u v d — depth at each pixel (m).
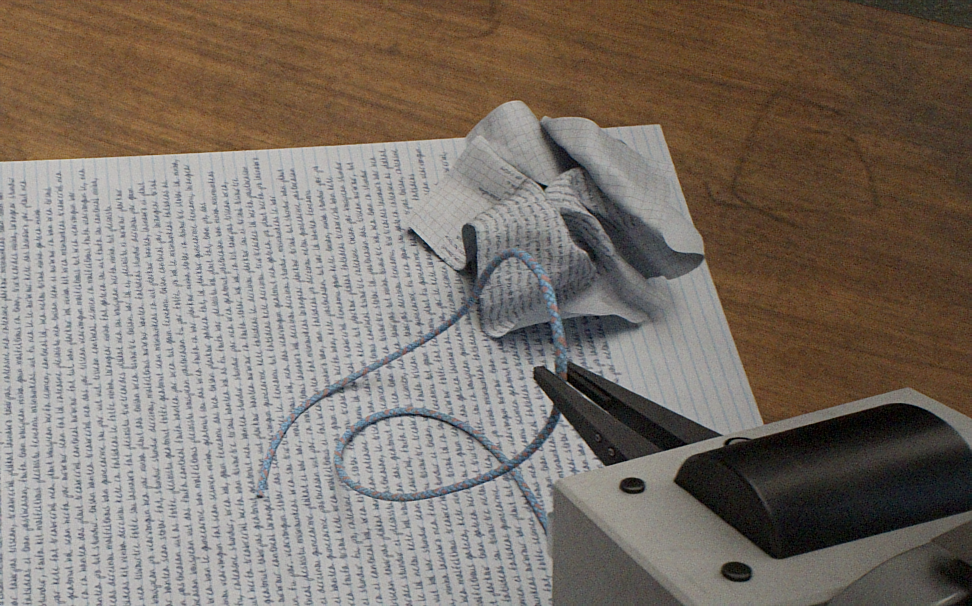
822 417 0.311
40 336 0.578
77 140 0.633
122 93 0.648
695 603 0.260
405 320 0.587
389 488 0.546
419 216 0.601
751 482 0.269
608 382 0.382
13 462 0.548
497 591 0.526
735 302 0.595
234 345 0.579
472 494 0.546
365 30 0.671
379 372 0.574
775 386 0.575
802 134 0.642
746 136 0.641
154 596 0.520
